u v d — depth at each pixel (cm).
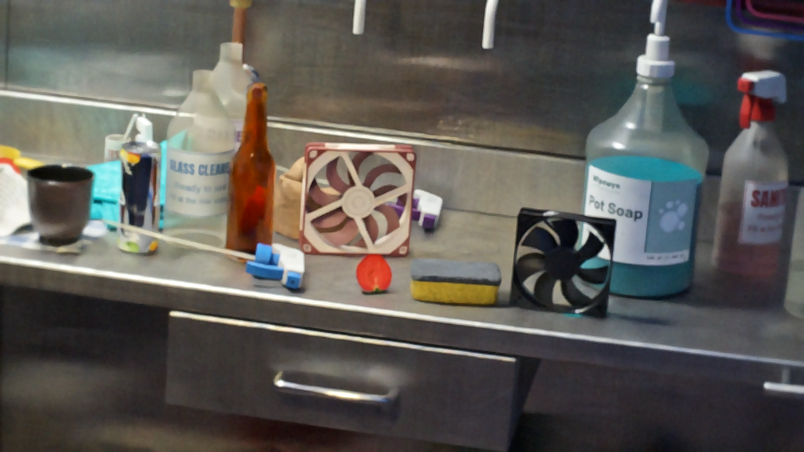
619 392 303.4
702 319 261.3
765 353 251.0
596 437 305.7
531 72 294.3
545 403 305.8
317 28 298.3
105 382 317.7
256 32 300.0
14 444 323.2
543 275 260.6
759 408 300.3
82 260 265.3
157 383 316.1
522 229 258.5
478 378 255.8
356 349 257.7
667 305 265.5
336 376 259.1
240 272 265.7
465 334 255.0
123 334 315.2
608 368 302.8
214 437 316.6
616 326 256.7
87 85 306.5
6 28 306.7
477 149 296.0
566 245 258.5
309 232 274.2
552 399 305.5
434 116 298.3
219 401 262.7
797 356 250.7
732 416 301.2
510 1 292.4
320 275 267.0
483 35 294.3
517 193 296.4
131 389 317.1
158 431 318.0
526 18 292.6
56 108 305.6
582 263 260.3
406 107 298.7
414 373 257.1
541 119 295.7
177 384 263.2
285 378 260.3
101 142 305.6
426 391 257.4
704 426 302.4
